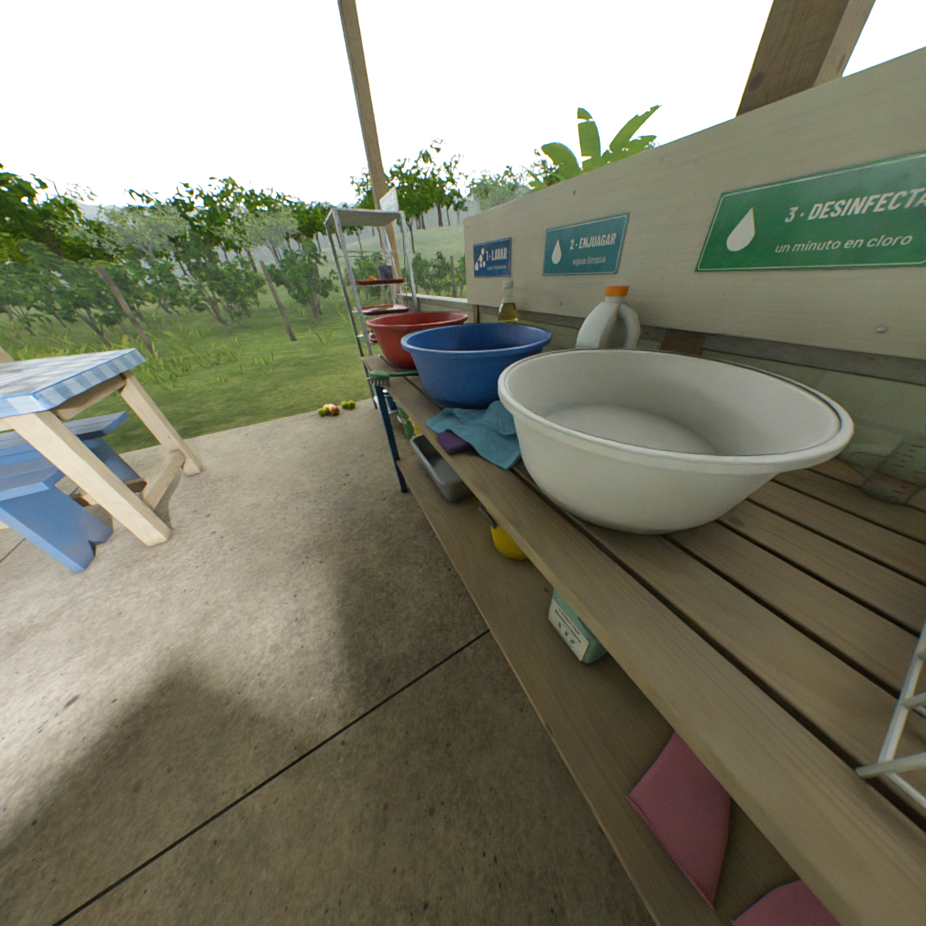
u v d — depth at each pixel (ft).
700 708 0.652
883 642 0.749
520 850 1.858
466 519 3.432
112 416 4.826
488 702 2.505
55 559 3.649
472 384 1.887
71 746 2.367
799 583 0.894
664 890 1.346
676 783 1.591
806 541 1.026
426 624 3.086
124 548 4.157
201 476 5.654
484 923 1.654
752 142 1.335
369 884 1.775
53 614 3.345
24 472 3.419
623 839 1.470
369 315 5.838
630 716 1.872
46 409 3.165
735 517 1.135
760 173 1.343
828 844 0.494
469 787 2.094
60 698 2.650
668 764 1.656
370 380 2.588
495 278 3.347
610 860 1.813
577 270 2.348
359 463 5.832
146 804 2.085
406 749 2.275
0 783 2.203
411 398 2.384
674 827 1.471
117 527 4.530
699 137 1.485
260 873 1.823
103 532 4.282
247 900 1.745
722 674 0.704
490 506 1.272
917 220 1.046
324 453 6.223
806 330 1.369
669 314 1.863
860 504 1.169
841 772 0.563
